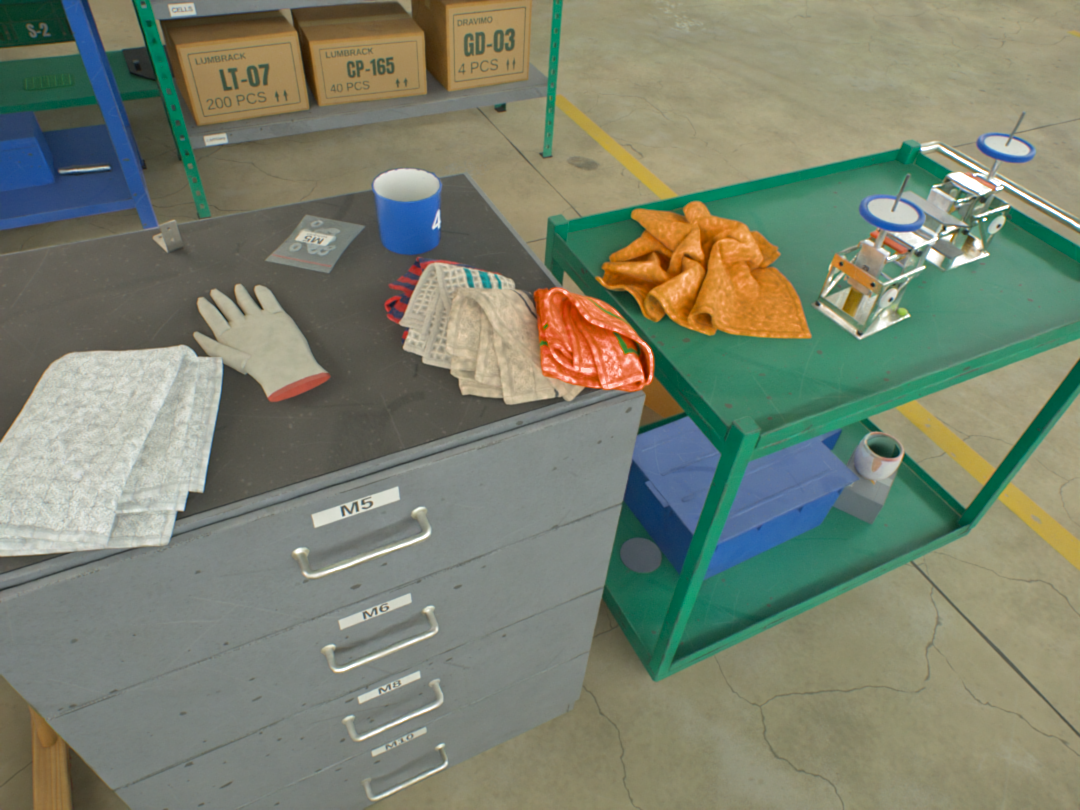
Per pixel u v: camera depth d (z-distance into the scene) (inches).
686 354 43.72
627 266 46.86
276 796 45.03
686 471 61.16
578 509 38.72
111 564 26.91
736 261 48.32
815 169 59.16
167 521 27.55
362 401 32.81
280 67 100.21
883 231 42.58
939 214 48.35
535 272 40.35
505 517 36.17
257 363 33.24
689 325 45.38
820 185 59.02
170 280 38.04
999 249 53.79
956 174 49.89
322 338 35.58
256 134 101.73
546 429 33.00
